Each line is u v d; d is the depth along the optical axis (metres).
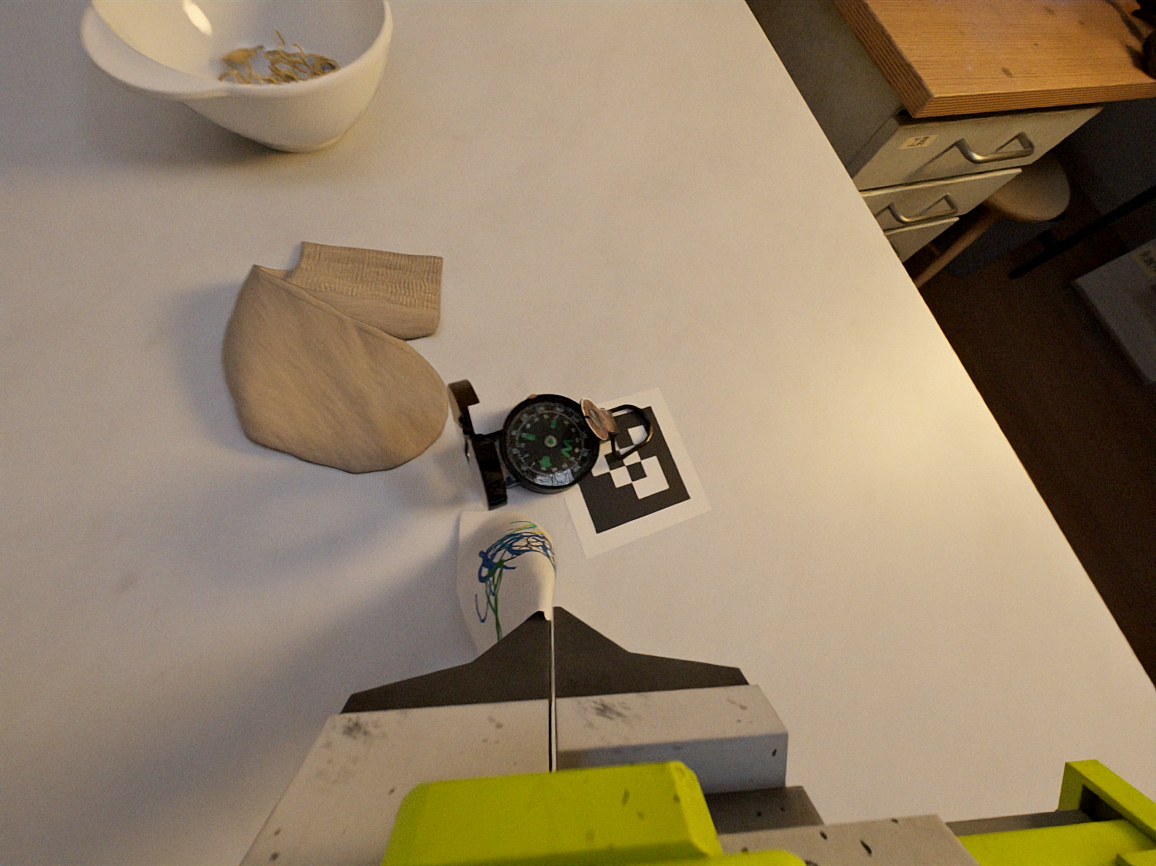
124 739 0.184
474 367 0.271
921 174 0.601
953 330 1.439
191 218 0.262
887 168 0.556
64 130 0.262
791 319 0.340
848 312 0.356
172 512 0.213
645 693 0.083
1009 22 0.530
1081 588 0.318
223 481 0.222
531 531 0.212
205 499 0.218
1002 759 0.264
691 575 0.259
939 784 0.252
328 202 0.285
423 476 0.244
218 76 0.281
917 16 0.483
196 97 0.216
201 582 0.207
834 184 0.404
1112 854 0.066
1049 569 0.317
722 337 0.320
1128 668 0.305
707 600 0.256
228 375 0.227
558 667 0.097
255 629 0.206
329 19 0.293
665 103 0.388
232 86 0.220
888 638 0.273
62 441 0.213
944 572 0.297
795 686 0.252
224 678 0.198
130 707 0.188
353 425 0.242
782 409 0.311
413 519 0.236
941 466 0.326
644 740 0.073
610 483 0.266
